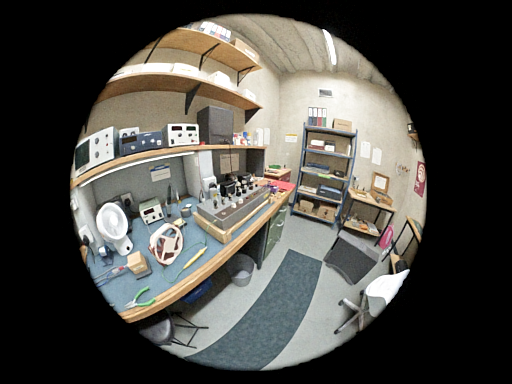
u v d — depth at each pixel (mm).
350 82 834
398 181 832
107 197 346
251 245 1075
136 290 152
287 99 1784
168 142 465
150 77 240
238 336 415
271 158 2182
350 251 800
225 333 436
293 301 728
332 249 1014
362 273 601
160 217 528
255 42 686
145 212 455
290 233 1693
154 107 483
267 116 1685
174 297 207
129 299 99
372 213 1383
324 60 729
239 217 516
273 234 1059
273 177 1422
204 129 712
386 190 1055
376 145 1050
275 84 1619
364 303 306
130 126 395
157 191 678
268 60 1142
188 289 254
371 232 1145
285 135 2111
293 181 2333
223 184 594
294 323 499
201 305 674
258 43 709
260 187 776
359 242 777
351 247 795
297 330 419
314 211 2010
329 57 558
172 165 734
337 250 951
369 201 1052
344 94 1071
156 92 432
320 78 1184
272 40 572
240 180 710
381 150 999
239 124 1234
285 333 414
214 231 445
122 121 325
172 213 584
